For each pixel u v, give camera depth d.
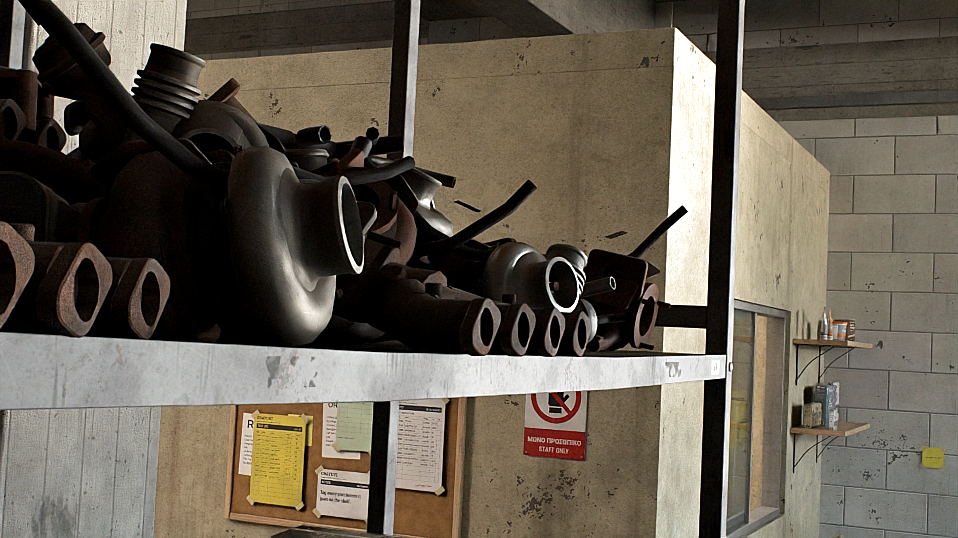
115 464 2.804
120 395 0.613
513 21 5.335
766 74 6.352
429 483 3.739
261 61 4.173
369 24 7.444
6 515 2.510
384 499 2.037
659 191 3.518
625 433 3.507
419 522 3.757
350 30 7.501
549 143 3.680
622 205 3.564
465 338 0.943
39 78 1.053
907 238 5.985
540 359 1.131
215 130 1.008
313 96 4.068
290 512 3.964
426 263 1.445
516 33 7.003
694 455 3.820
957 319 5.857
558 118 3.674
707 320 1.821
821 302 6.005
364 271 1.176
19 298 0.568
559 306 1.295
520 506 3.632
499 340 1.031
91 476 2.734
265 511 4.007
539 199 3.681
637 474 3.482
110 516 2.792
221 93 1.096
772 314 5.000
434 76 3.872
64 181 1.120
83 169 1.148
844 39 6.192
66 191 1.128
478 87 3.800
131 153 0.841
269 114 4.141
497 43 3.783
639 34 3.581
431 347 0.974
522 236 3.696
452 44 3.852
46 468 2.609
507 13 5.209
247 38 7.841
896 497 5.916
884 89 6.087
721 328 1.810
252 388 0.716
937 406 5.867
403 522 3.781
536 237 3.676
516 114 3.736
